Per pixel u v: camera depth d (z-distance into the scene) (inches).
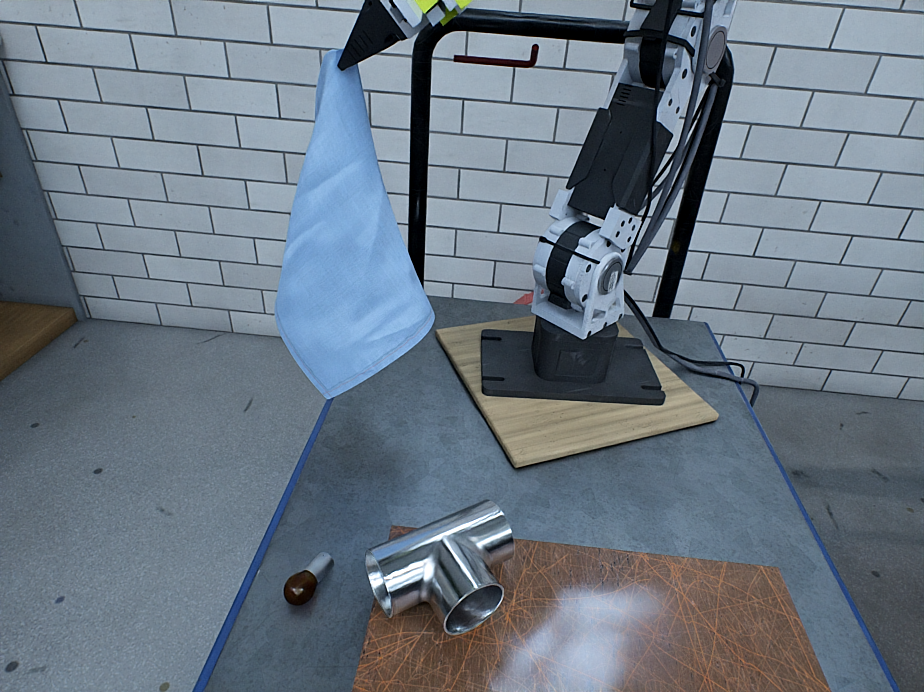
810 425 65.14
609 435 23.82
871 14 49.45
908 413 68.28
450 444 23.34
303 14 52.86
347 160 18.00
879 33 50.16
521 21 28.75
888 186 57.07
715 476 22.82
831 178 57.08
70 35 55.40
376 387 26.13
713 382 28.24
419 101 30.85
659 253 62.78
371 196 18.62
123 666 38.62
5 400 59.72
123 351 68.20
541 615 17.36
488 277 65.99
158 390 62.68
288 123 58.32
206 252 67.09
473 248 64.18
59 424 57.32
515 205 61.11
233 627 16.45
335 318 20.03
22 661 38.46
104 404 60.22
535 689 15.55
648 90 21.48
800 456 60.66
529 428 23.86
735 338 67.80
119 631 40.55
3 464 52.54
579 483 22.02
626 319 32.90
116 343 69.46
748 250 61.80
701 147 31.02
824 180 57.24
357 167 18.19
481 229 62.88
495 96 55.39
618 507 21.14
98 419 58.28
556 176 59.11
